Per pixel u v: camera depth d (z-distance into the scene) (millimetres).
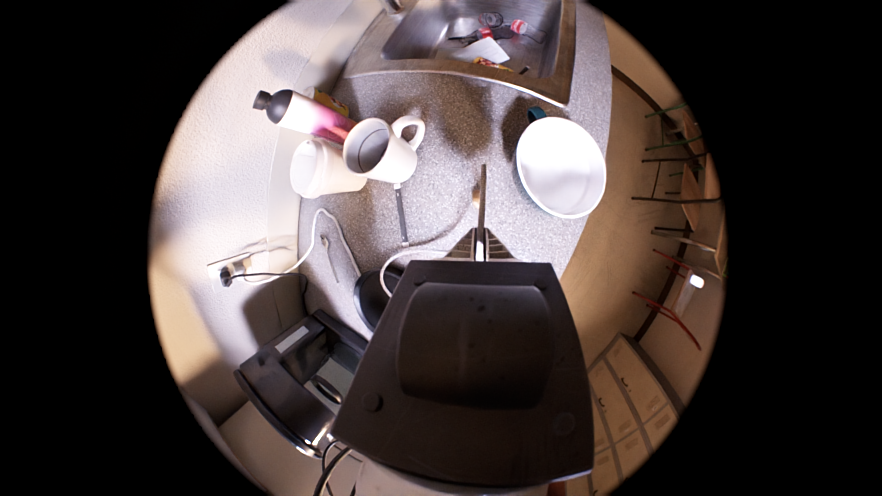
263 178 219
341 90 241
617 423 419
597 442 447
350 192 298
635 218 750
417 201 270
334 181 201
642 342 777
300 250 387
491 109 200
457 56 267
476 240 129
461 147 230
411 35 207
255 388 137
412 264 86
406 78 211
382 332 55
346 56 203
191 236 87
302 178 172
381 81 221
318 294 408
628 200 744
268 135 182
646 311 833
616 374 749
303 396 190
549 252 236
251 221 226
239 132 117
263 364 189
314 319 370
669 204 551
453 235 270
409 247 295
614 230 845
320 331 354
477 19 210
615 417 478
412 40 222
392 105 233
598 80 115
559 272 239
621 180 729
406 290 71
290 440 104
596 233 902
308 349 312
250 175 186
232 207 169
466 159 234
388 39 180
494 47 239
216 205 131
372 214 297
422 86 211
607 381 802
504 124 203
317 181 174
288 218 325
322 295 403
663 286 715
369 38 182
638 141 554
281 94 90
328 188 202
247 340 246
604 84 113
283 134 211
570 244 223
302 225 361
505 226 246
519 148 145
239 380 122
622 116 546
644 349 714
